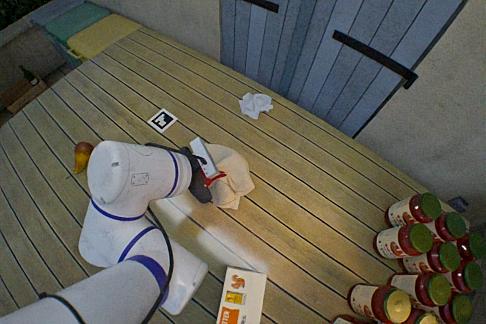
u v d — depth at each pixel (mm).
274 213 664
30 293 501
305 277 577
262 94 855
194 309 528
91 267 558
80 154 668
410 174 914
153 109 836
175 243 354
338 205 683
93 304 168
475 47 438
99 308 169
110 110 828
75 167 673
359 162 763
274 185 708
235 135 793
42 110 821
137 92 877
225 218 651
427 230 473
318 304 542
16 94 1703
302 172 734
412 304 464
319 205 681
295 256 605
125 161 295
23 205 624
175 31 1261
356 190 710
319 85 925
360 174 740
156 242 331
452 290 453
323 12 677
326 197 695
